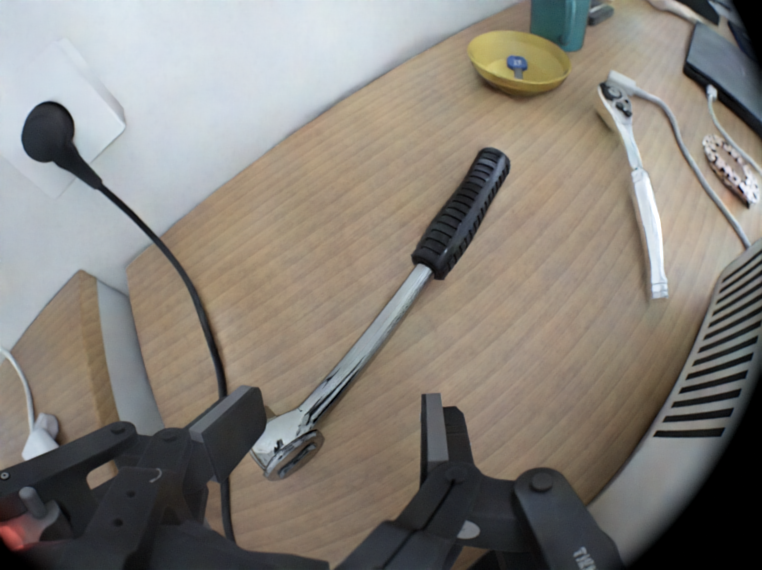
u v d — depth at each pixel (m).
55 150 0.138
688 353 0.090
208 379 0.190
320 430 0.153
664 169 0.155
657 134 0.171
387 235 0.211
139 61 0.187
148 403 0.217
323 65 0.283
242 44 0.227
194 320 0.220
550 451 0.106
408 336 0.170
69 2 0.125
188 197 0.291
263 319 0.204
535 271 0.164
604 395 0.109
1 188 0.160
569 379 0.123
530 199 0.190
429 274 0.166
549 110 0.225
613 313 0.130
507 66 0.264
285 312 0.202
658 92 0.191
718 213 0.113
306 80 0.284
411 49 0.327
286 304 0.206
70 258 0.241
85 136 0.162
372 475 0.131
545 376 0.130
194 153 0.266
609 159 0.181
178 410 0.181
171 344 0.214
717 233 0.109
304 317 0.197
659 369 0.097
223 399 0.101
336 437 0.149
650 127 0.177
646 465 0.053
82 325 0.203
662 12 0.262
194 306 0.227
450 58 0.304
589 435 0.100
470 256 0.184
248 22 0.216
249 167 0.297
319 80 0.292
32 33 0.120
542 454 0.107
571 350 0.131
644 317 0.118
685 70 0.179
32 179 0.150
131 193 0.250
